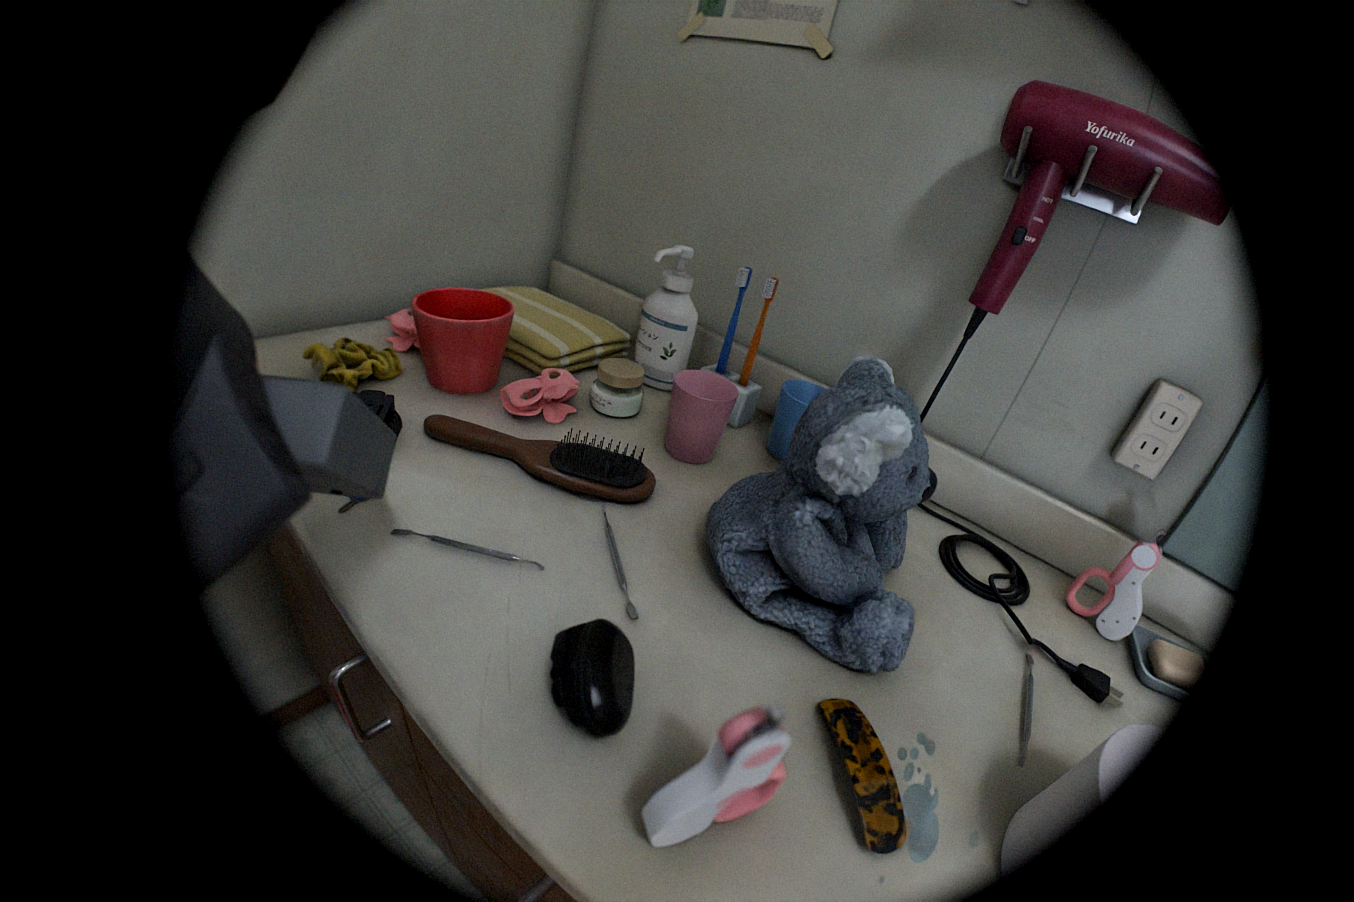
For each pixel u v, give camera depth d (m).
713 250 0.674
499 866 0.346
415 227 0.631
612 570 0.369
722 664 0.321
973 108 0.457
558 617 0.321
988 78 0.440
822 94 0.536
